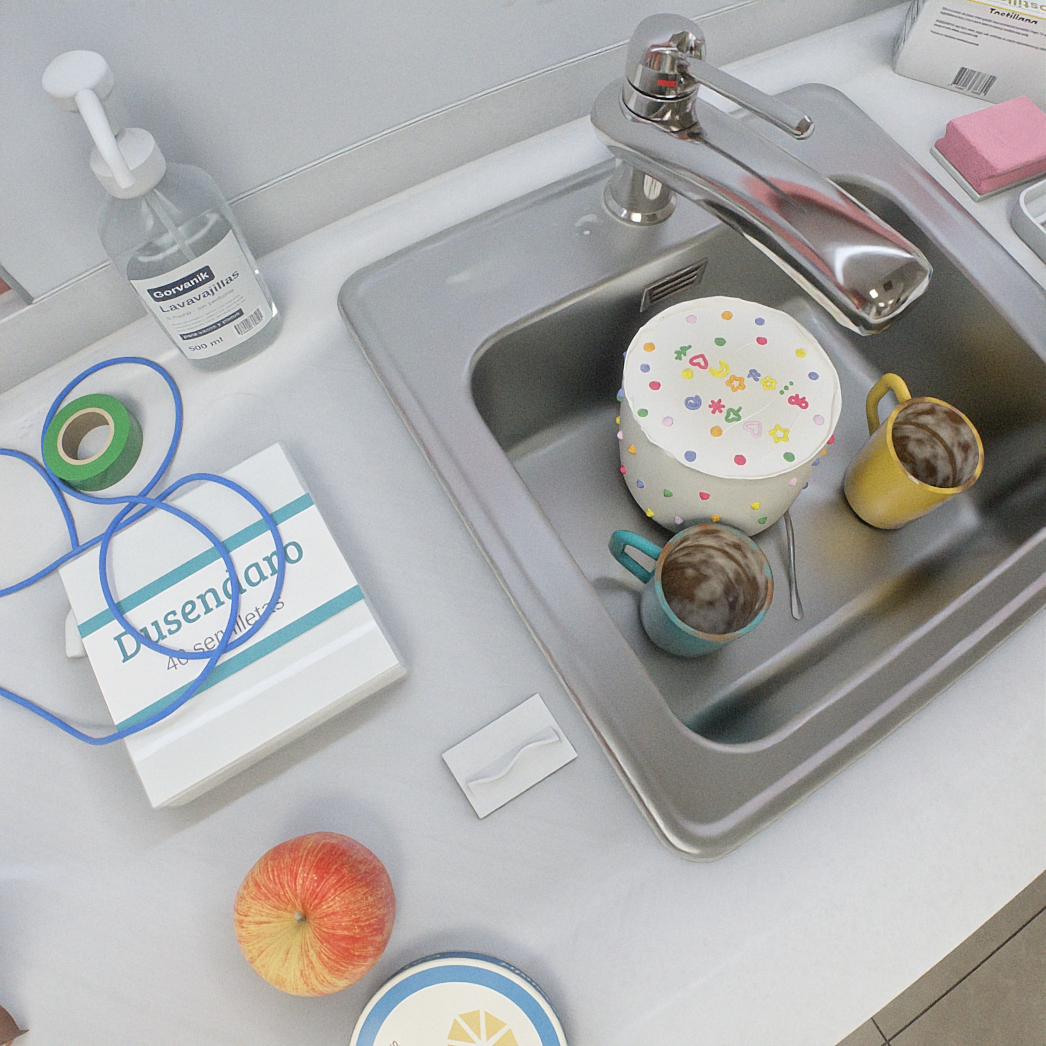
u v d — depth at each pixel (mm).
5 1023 324
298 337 475
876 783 376
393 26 396
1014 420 527
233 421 452
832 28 596
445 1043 310
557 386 577
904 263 359
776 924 351
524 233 504
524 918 353
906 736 385
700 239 508
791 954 345
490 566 419
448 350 469
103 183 321
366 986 340
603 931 351
